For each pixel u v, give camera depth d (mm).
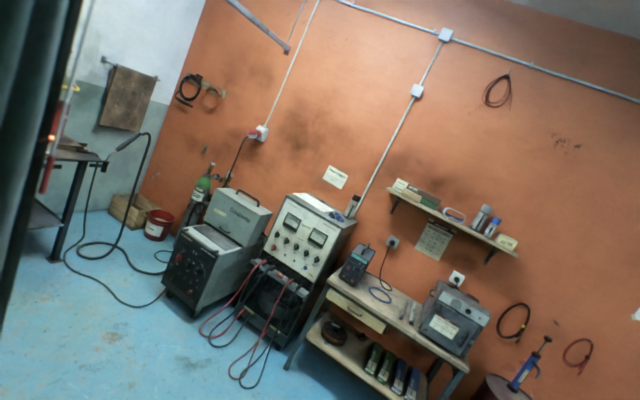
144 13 2671
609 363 2110
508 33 2219
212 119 3135
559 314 2195
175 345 2133
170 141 3336
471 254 2372
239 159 3047
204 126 3173
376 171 2571
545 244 2204
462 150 2359
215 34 3073
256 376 2193
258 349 2431
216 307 2657
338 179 2707
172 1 2824
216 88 3046
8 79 853
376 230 2615
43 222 2190
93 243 2696
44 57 892
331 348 2301
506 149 2258
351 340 2501
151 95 2990
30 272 2157
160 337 2139
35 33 865
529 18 2172
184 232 2237
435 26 2382
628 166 2025
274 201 2936
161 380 1867
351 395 2420
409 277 2540
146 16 2696
